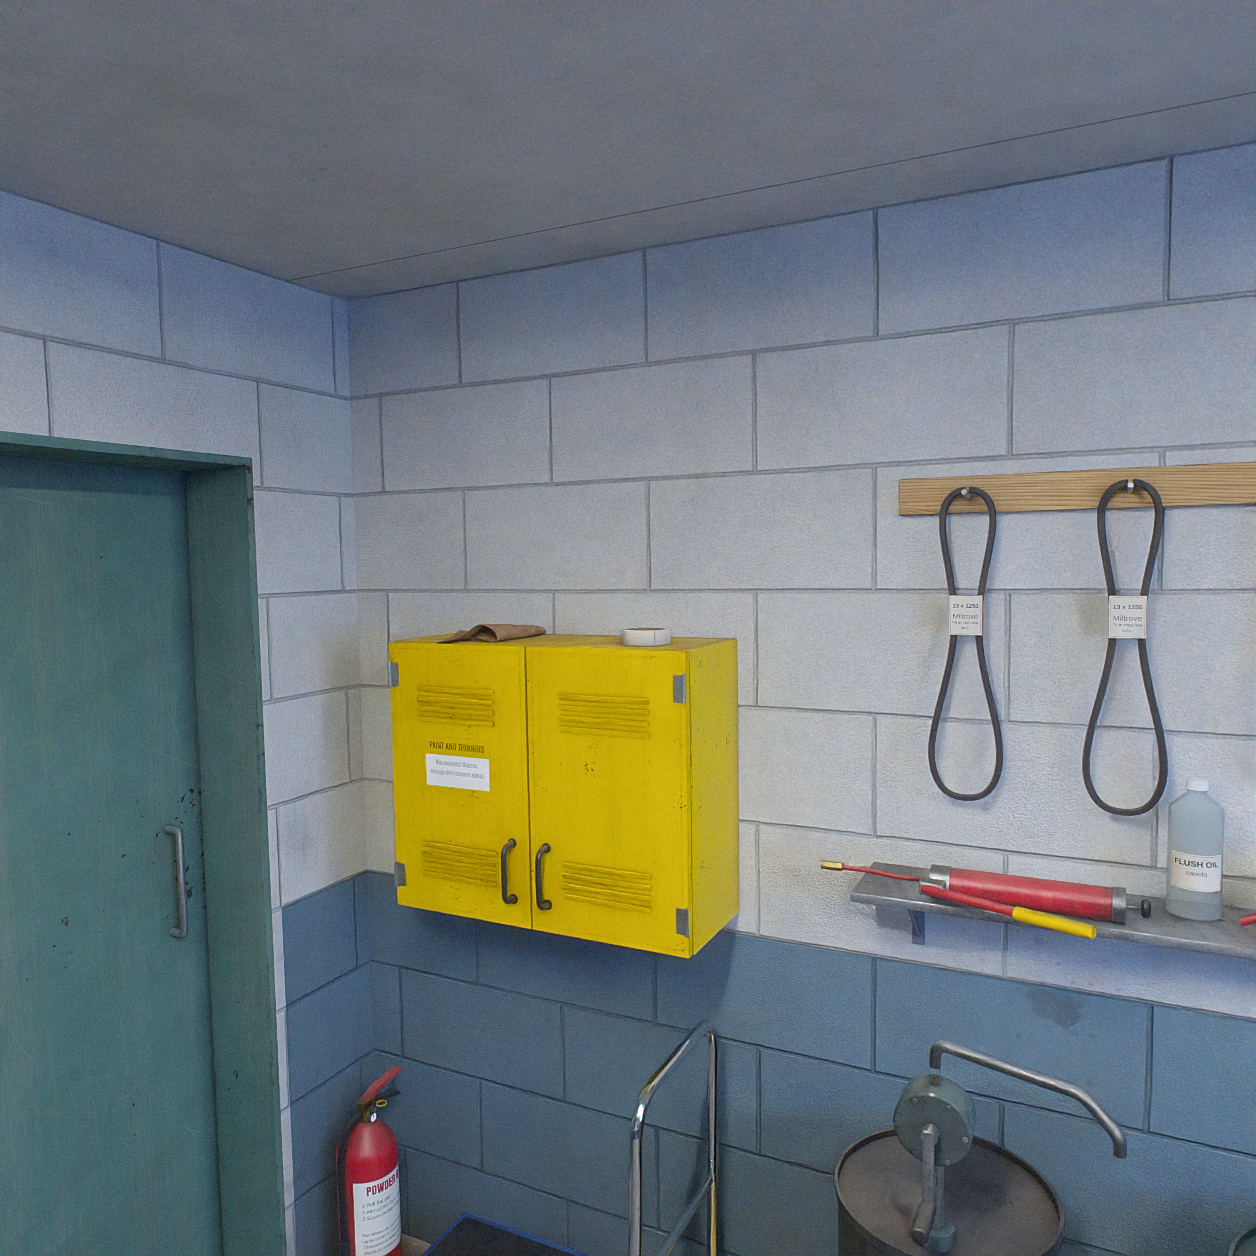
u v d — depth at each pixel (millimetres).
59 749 2057
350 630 2522
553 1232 2403
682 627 2129
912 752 1924
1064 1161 1849
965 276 1816
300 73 1333
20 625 1979
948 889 1719
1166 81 1395
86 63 1296
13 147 1552
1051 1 1187
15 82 1344
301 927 2387
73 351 1839
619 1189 2307
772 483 2013
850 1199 1707
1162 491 1679
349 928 2538
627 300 2132
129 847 2208
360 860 2572
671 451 2110
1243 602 1654
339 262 2175
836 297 1927
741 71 1347
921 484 1860
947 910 1717
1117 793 1763
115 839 2177
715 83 1380
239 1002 2346
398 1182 2457
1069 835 1805
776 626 2032
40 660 2017
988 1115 1907
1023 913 1578
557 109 1452
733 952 2129
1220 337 1642
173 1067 2323
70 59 1285
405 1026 2573
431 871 2135
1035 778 1824
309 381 2378
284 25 1213
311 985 2420
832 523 1963
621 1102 2287
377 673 2530
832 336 1936
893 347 1884
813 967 2048
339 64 1310
